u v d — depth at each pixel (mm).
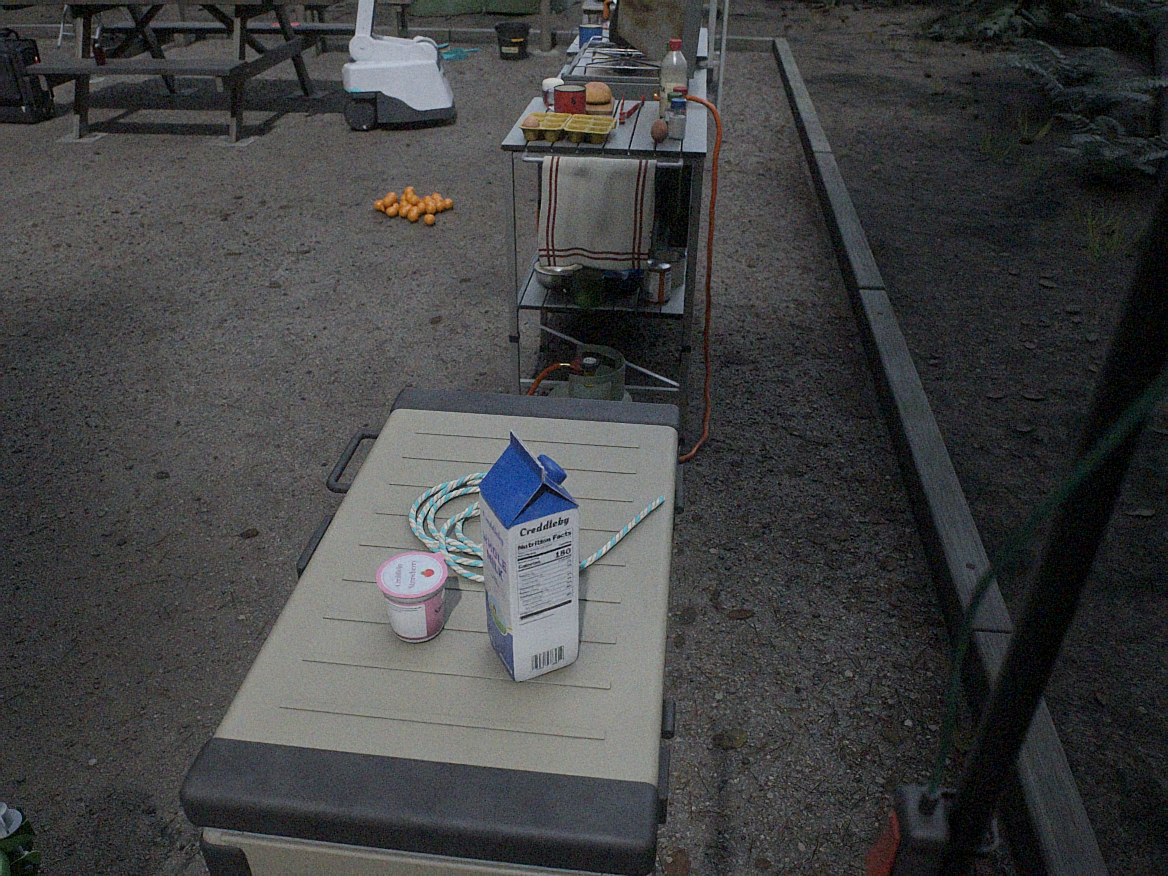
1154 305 289
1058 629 360
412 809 773
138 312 3465
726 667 1996
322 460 2646
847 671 1980
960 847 425
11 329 3343
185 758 1780
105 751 1790
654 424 1291
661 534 1089
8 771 1744
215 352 3196
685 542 2351
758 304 3558
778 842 1642
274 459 2648
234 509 2449
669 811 1696
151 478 2564
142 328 3351
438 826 766
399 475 1185
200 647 2029
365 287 3664
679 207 2909
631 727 851
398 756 821
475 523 1103
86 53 5496
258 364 3125
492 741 836
